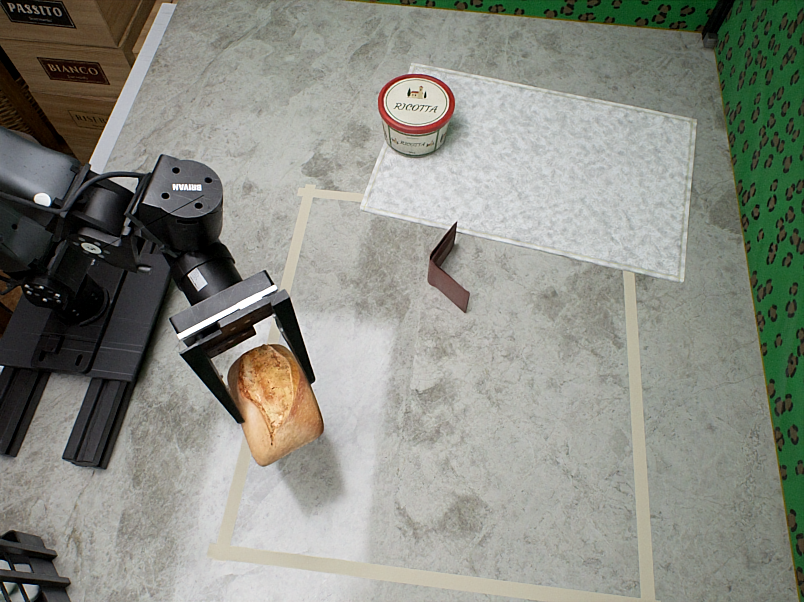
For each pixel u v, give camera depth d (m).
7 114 1.842
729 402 0.808
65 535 0.728
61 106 1.758
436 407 0.803
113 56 1.571
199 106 1.043
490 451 0.777
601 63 1.097
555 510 0.744
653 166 0.984
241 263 0.901
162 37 1.120
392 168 0.979
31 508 0.741
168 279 0.876
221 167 0.983
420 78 0.967
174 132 1.016
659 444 0.782
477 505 0.746
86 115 1.775
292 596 0.699
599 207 0.946
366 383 0.817
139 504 0.744
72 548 0.721
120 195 0.578
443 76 1.073
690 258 0.910
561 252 0.909
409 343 0.844
